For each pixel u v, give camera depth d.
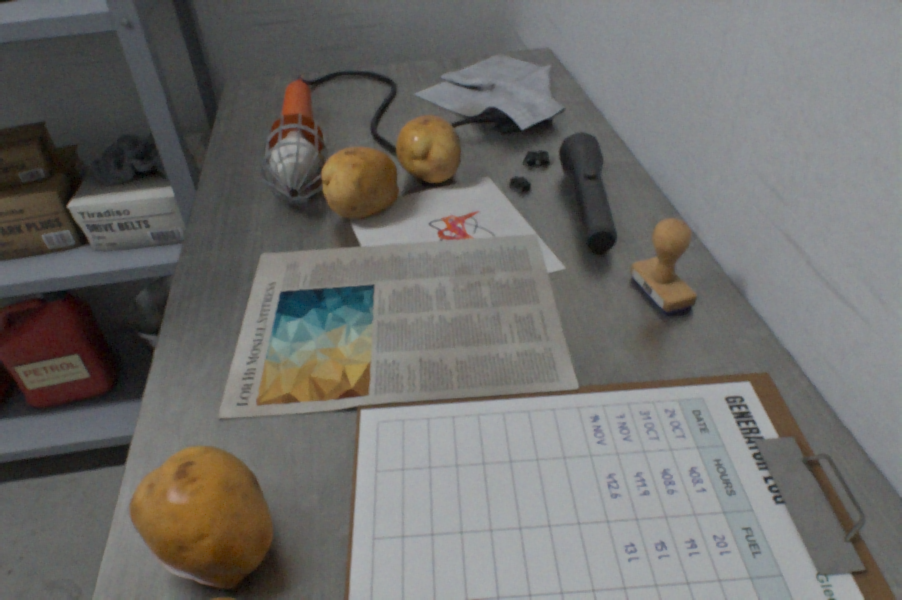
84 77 1.344
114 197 1.192
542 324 0.582
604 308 0.595
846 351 0.478
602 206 0.660
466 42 1.419
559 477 0.457
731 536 0.418
